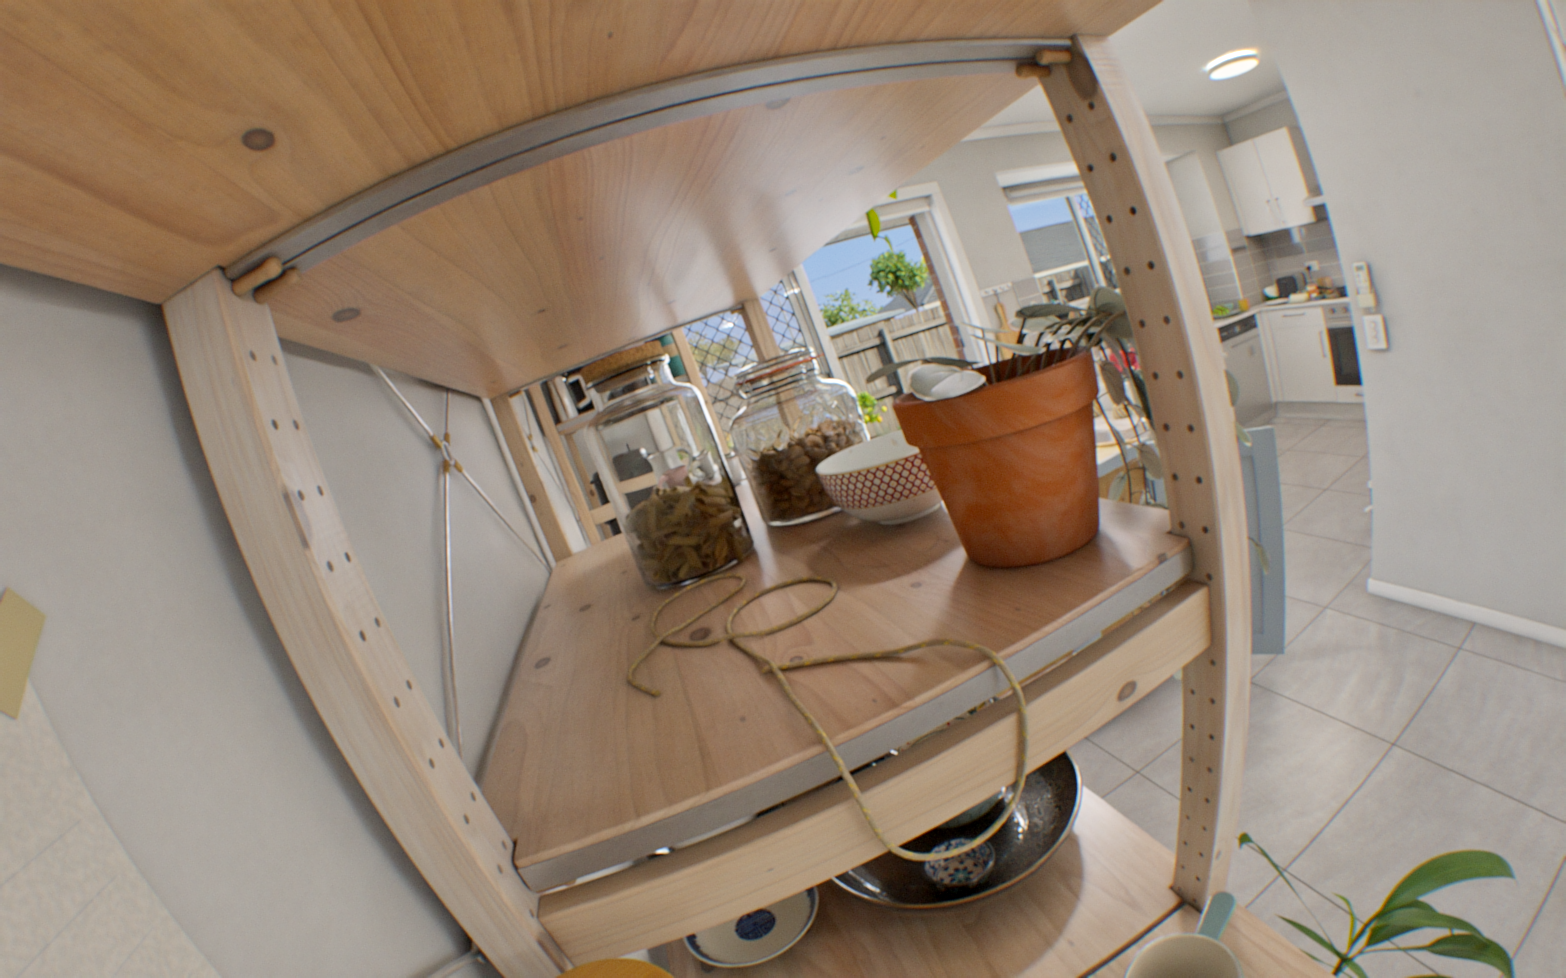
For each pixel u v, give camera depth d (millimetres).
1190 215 3523
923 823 297
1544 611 817
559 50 163
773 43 200
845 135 337
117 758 124
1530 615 870
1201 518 302
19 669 97
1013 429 334
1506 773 681
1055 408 326
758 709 348
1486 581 1032
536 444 1630
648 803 294
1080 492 354
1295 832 1029
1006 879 504
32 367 122
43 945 71
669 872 281
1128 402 398
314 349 381
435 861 245
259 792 184
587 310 629
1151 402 312
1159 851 452
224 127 118
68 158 86
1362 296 1235
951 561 441
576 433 2871
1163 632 307
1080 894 458
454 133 189
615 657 514
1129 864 459
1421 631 1238
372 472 430
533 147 224
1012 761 301
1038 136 2965
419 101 159
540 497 1052
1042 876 502
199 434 199
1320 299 2769
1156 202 249
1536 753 640
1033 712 297
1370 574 1630
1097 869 474
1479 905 528
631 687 443
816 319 3045
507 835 293
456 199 247
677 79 210
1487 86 533
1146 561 315
